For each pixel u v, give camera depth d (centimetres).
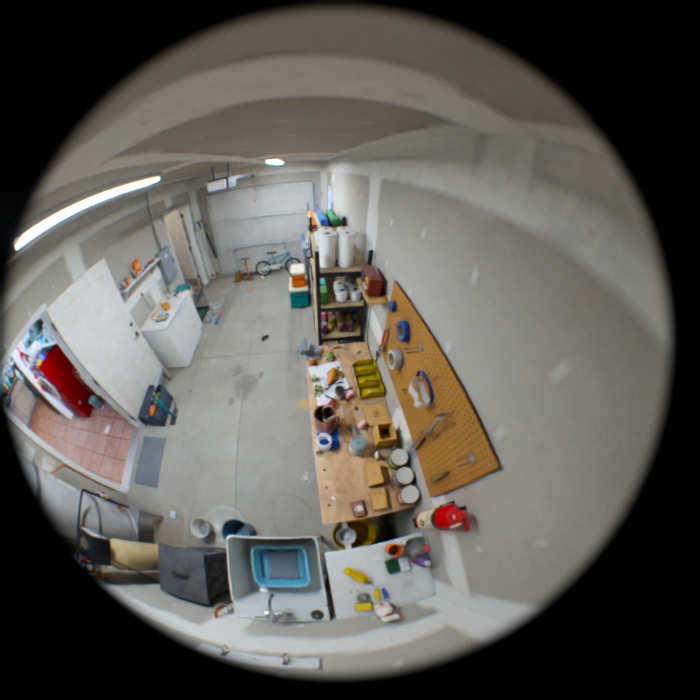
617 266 15.4
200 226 403.9
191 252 449.2
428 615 42.5
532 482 36.0
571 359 29.8
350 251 163.7
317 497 183.3
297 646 28.2
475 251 59.2
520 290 44.1
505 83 9.1
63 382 149.5
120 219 168.2
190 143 51.7
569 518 19.6
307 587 87.2
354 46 10.4
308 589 86.0
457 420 73.6
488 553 42.5
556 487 27.6
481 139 38.8
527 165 28.7
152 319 245.0
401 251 116.0
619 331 17.1
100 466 151.0
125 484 148.9
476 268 60.5
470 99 19.0
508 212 41.3
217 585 72.5
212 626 30.6
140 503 139.9
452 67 10.9
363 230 185.3
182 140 43.7
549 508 27.2
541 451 35.8
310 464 209.0
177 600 44.4
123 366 184.4
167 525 132.8
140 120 16.0
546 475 32.0
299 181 391.2
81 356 120.2
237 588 68.2
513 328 48.3
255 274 510.3
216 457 203.8
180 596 48.2
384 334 145.0
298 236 480.2
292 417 249.2
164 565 62.7
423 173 76.2
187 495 164.9
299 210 436.8
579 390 27.1
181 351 273.9
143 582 45.9
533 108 11.2
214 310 399.8
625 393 14.9
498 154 35.8
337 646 28.9
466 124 33.9
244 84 19.0
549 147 19.8
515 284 45.5
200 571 69.0
